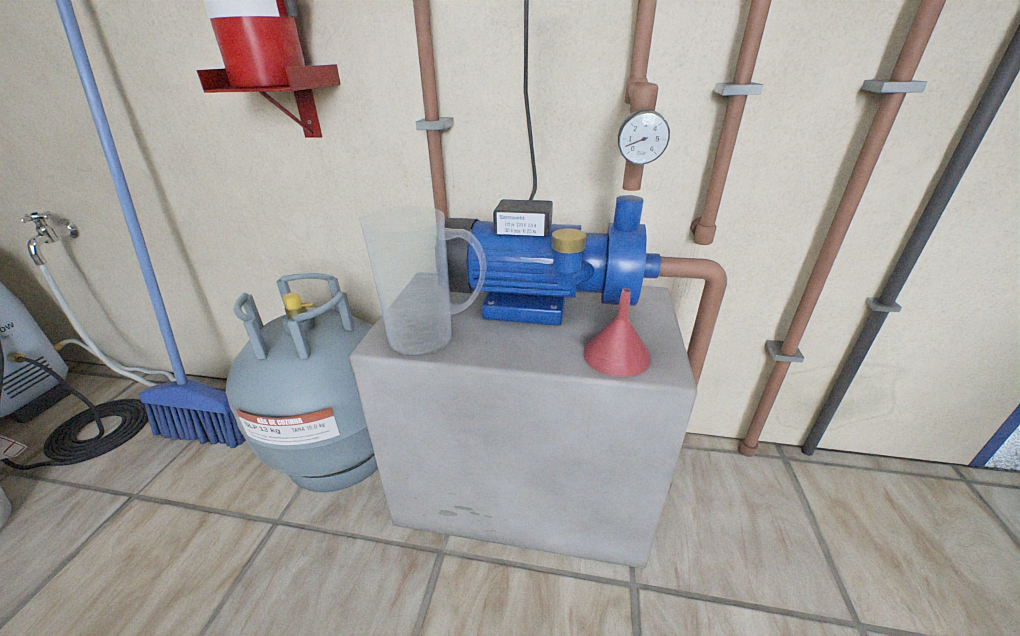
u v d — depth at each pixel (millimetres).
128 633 785
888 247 820
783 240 850
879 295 870
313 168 959
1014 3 618
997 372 908
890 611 781
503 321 771
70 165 1080
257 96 898
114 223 1152
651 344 699
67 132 1031
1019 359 885
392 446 798
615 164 835
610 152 825
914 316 879
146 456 1138
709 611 789
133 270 1230
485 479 797
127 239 1173
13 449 1026
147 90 937
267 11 700
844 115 725
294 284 1145
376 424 773
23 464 1131
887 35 662
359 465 1029
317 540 927
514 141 848
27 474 1103
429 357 686
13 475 1102
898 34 659
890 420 1018
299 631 780
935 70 673
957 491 982
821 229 826
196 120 952
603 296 713
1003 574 829
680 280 934
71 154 1062
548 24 737
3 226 1237
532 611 798
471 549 900
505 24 749
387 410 748
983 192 745
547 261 695
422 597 824
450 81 813
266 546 918
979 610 778
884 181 765
